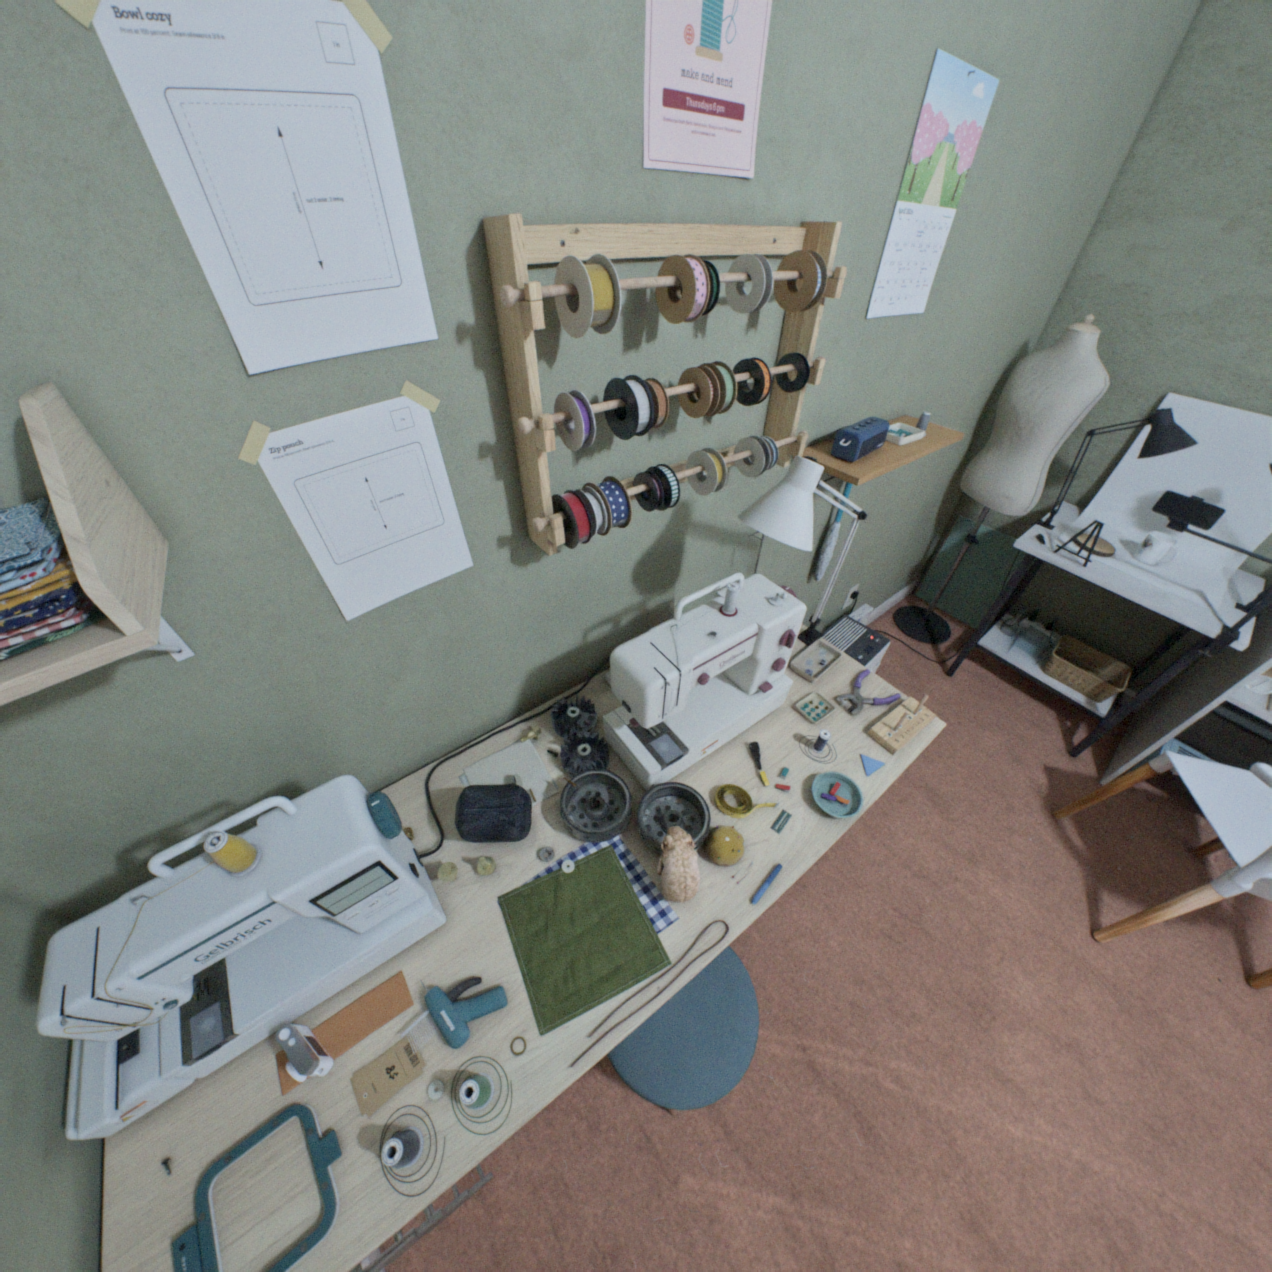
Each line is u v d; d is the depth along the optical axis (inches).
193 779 26.21
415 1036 24.26
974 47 28.41
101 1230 18.68
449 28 15.02
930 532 85.90
